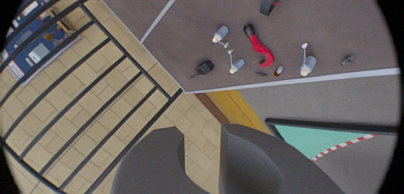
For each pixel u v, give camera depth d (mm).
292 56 545
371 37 351
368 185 1989
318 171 58
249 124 2922
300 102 1793
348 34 386
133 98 2492
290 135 2366
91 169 2182
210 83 1009
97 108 2251
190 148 2937
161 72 2719
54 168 1958
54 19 937
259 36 568
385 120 1240
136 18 973
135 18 980
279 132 2491
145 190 51
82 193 2106
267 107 2235
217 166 3211
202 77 1015
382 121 1270
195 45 825
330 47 442
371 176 1830
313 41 463
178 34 843
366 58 394
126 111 2440
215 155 3194
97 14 2259
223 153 116
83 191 2114
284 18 469
